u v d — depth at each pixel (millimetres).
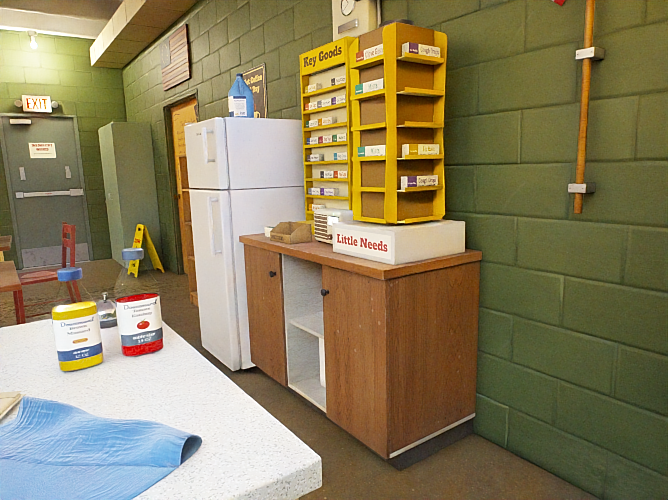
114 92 6703
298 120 2851
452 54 2000
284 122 2798
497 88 1844
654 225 1458
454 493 1774
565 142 1653
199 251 3031
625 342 1572
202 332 3191
